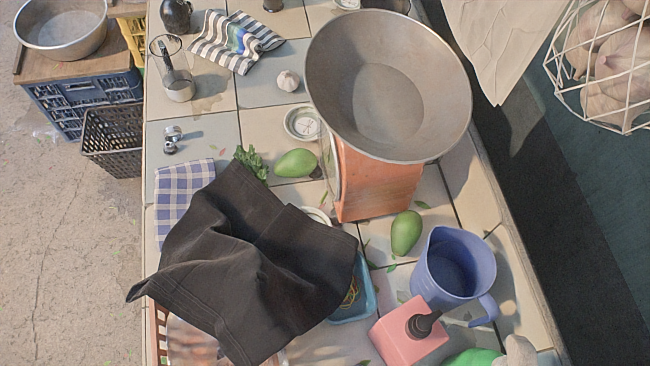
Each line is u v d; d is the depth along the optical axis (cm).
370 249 80.4
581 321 140.9
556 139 141.9
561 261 147.9
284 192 85.0
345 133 58.5
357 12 67.2
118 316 147.4
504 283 69.9
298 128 91.4
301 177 86.9
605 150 121.1
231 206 82.3
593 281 133.0
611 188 120.8
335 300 71.8
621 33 25.9
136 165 163.8
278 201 80.7
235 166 82.4
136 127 170.6
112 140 181.5
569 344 148.5
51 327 144.0
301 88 97.9
